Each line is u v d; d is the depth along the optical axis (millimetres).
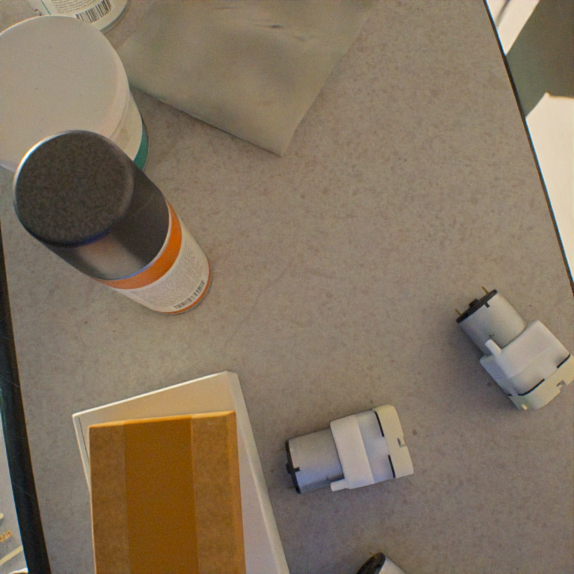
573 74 554
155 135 390
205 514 269
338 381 364
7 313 370
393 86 397
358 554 347
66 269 375
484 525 350
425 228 381
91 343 367
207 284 364
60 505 351
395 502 352
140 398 312
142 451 274
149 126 391
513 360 329
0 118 300
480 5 409
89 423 310
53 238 202
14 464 355
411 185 386
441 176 387
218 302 372
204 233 379
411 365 366
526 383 326
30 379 363
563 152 609
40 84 303
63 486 352
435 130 392
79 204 204
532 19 605
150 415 311
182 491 271
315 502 352
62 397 361
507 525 350
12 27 309
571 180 605
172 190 384
